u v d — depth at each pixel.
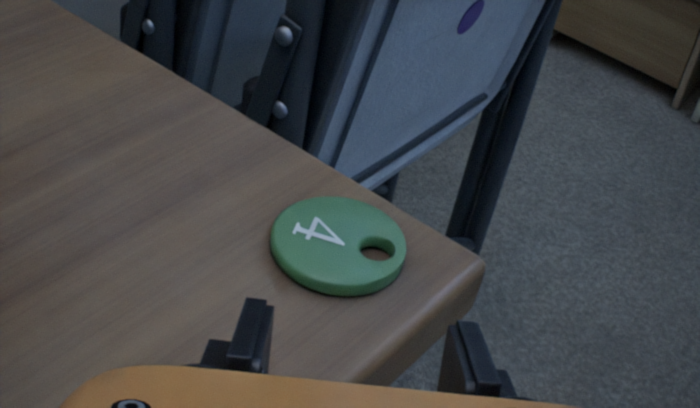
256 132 0.385
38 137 0.362
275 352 0.290
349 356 0.293
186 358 0.282
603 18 2.096
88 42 0.427
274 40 0.557
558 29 2.189
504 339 1.401
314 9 0.540
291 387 0.141
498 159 1.002
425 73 0.722
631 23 2.053
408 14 0.623
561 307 1.476
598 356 1.397
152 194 0.344
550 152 1.843
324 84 0.588
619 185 1.784
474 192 1.052
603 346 1.416
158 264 0.314
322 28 0.568
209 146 0.373
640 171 1.837
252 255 0.325
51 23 0.437
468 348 0.199
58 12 0.447
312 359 0.290
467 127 1.872
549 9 0.869
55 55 0.414
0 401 0.257
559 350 1.397
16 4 0.449
